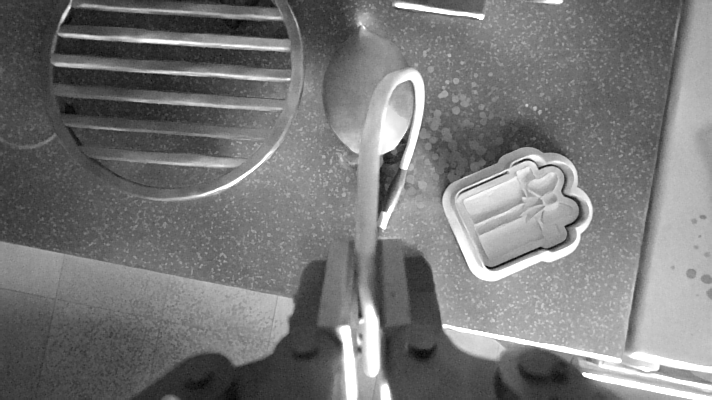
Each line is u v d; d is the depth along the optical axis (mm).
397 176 298
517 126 310
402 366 79
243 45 302
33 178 322
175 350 1228
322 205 314
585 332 304
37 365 1242
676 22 309
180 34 304
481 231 304
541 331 305
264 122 317
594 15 311
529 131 310
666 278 315
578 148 308
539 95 310
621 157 307
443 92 312
